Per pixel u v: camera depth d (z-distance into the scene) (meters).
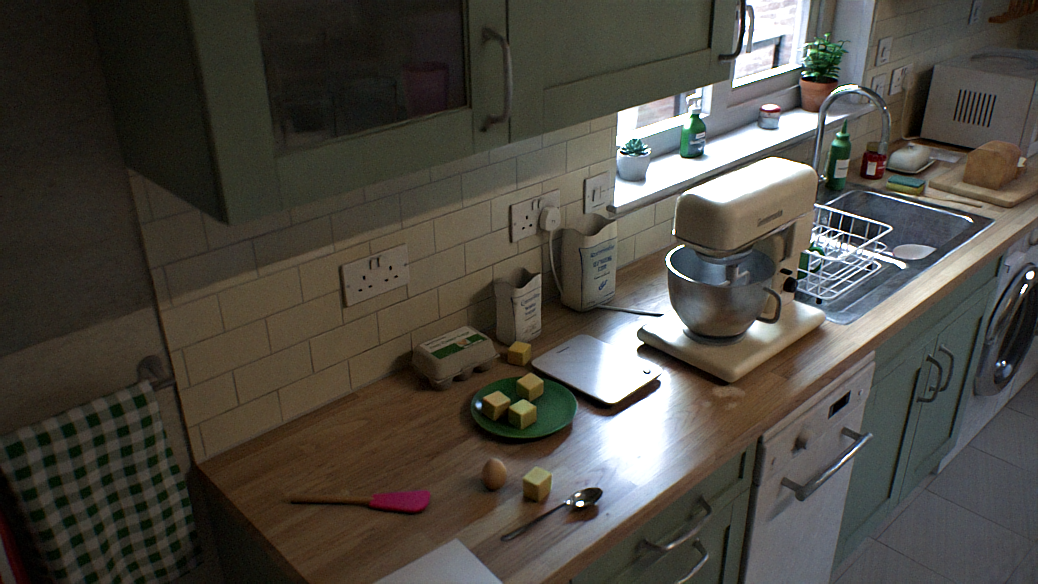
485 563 1.270
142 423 1.305
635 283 2.084
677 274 1.682
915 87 3.043
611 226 1.912
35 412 1.277
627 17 1.411
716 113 2.484
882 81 2.826
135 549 1.377
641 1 1.422
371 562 1.275
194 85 0.972
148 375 1.377
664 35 1.492
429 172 1.637
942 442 2.618
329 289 1.564
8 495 1.289
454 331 1.746
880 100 2.289
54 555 1.262
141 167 1.197
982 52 3.100
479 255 1.804
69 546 1.279
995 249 2.245
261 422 1.556
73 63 1.158
